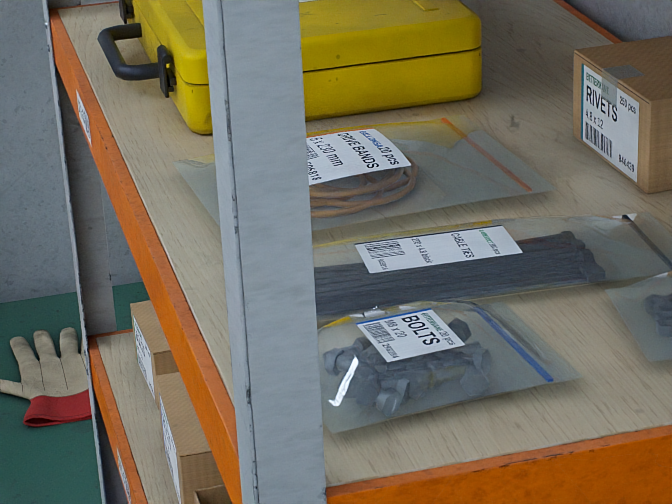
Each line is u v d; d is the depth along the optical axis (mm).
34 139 2383
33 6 2311
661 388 918
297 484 827
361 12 1337
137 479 1507
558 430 883
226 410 919
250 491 833
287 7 733
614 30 1529
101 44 1437
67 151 1681
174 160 1250
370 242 1051
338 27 1305
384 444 878
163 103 1363
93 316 1757
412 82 1316
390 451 872
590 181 1179
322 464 827
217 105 760
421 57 1311
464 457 863
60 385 2135
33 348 2236
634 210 1132
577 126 1247
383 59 1302
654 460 880
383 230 1121
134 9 1494
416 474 853
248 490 839
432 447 874
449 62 1317
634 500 887
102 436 1813
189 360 999
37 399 2091
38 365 2168
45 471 1960
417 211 1146
